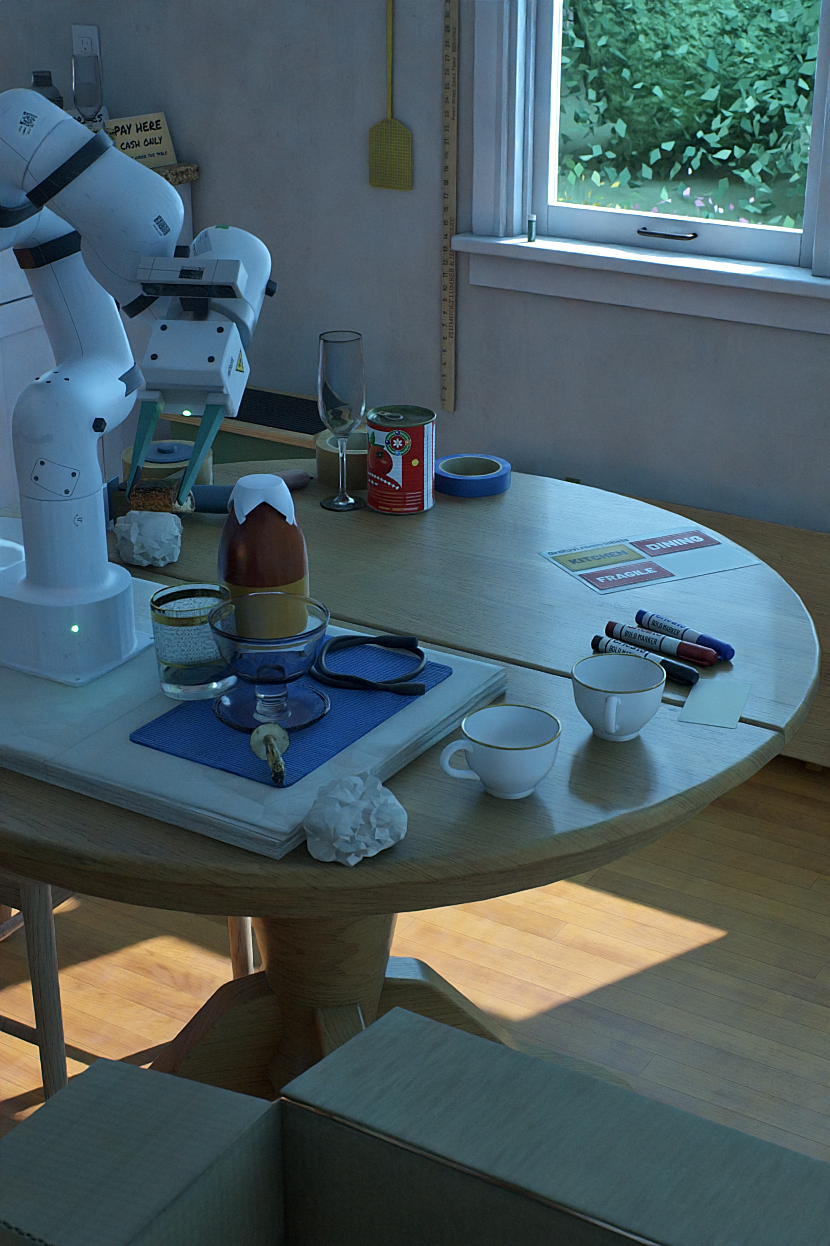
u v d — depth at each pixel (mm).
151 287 1568
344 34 3535
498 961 2729
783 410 3309
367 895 1594
